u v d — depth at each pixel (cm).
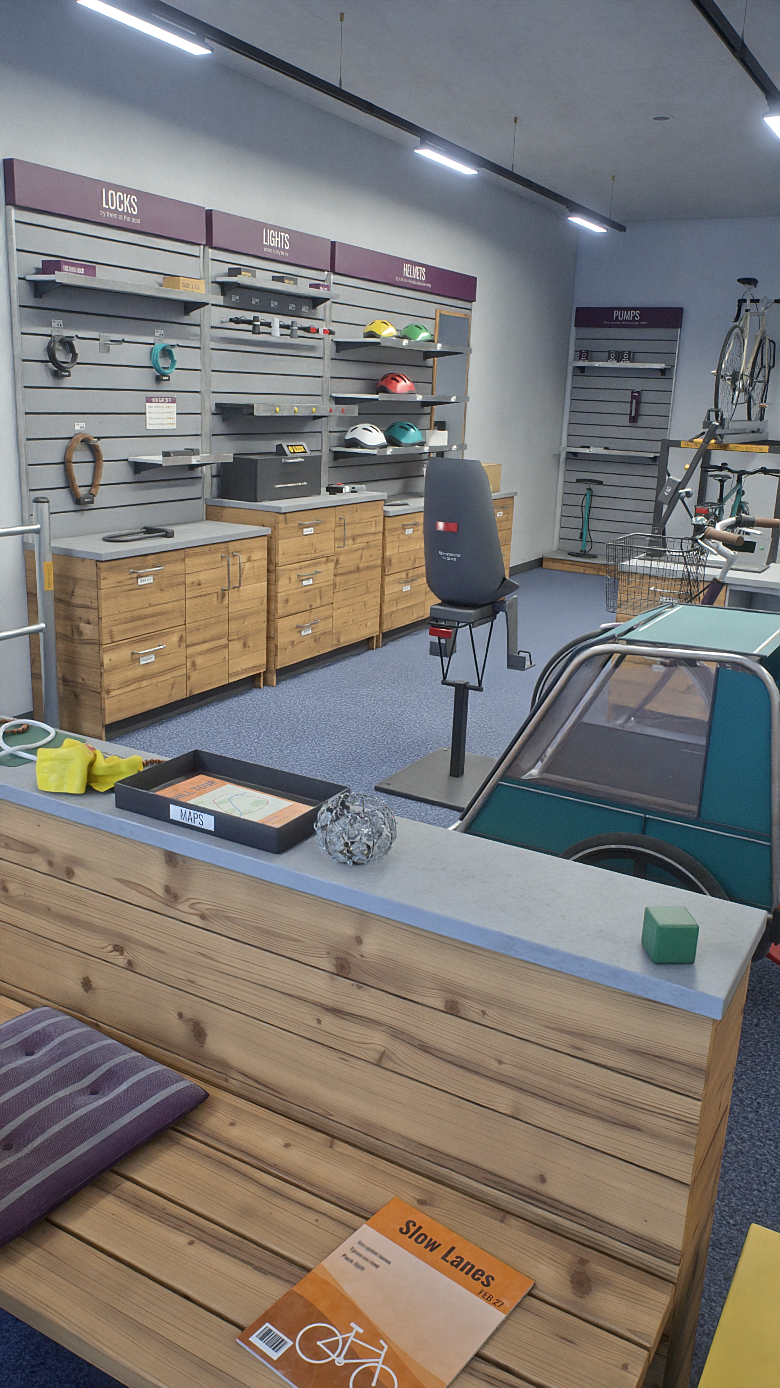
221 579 481.7
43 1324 119.2
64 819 162.9
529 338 836.7
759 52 436.2
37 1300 120.4
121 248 447.3
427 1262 127.3
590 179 705.5
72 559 420.6
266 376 547.8
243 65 484.7
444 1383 111.9
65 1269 124.7
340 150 576.6
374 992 140.3
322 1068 147.8
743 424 766.8
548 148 622.0
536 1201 134.7
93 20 419.2
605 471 917.4
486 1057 133.7
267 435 556.9
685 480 477.9
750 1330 121.6
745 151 608.5
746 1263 131.0
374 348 634.0
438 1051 137.2
